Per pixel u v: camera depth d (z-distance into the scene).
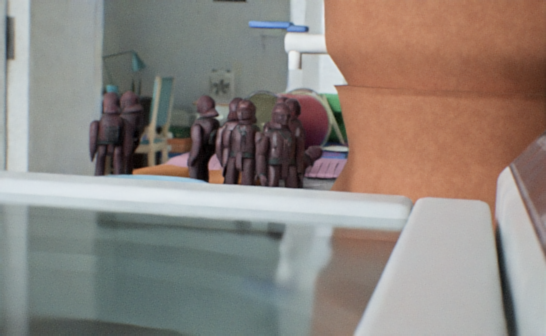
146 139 6.773
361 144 0.783
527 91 0.734
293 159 0.742
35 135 3.999
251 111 0.785
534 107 0.729
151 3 8.196
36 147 4.009
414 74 0.727
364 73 0.760
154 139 6.859
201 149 0.864
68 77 4.095
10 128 2.668
